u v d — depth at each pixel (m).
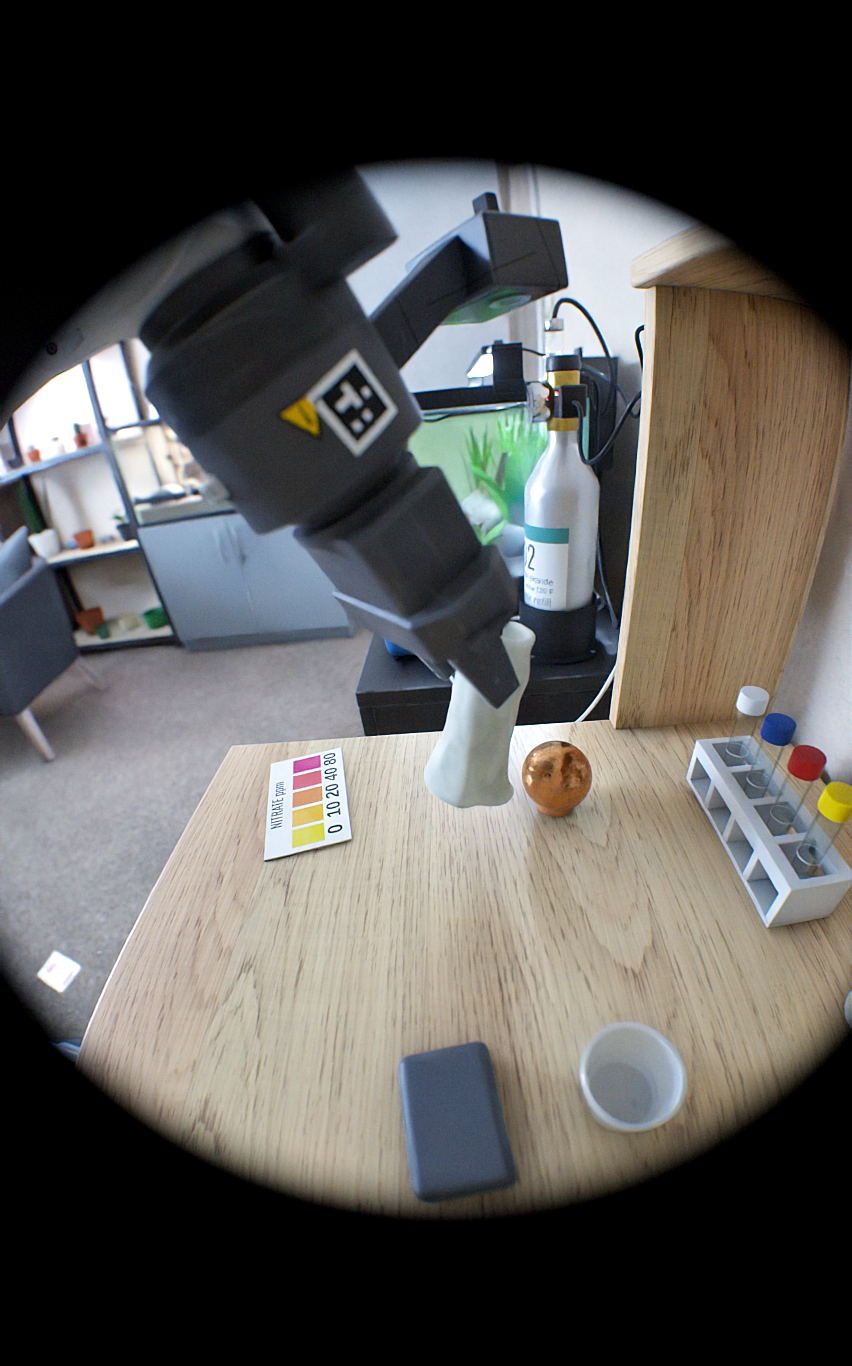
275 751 0.434
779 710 0.409
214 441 0.148
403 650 0.625
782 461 0.288
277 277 0.123
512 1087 0.200
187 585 2.195
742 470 0.293
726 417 0.275
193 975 0.257
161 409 0.146
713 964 0.237
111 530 2.489
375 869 0.315
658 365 0.260
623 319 0.662
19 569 1.743
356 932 0.276
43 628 1.690
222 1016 0.236
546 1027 0.222
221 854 0.335
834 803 0.210
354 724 1.745
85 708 2.038
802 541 0.318
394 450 0.163
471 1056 0.195
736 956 0.238
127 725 1.882
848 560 0.307
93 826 1.393
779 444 0.282
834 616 0.328
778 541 0.319
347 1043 0.223
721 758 0.338
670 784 0.353
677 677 0.384
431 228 1.629
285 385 0.137
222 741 1.728
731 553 0.325
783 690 0.401
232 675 2.163
